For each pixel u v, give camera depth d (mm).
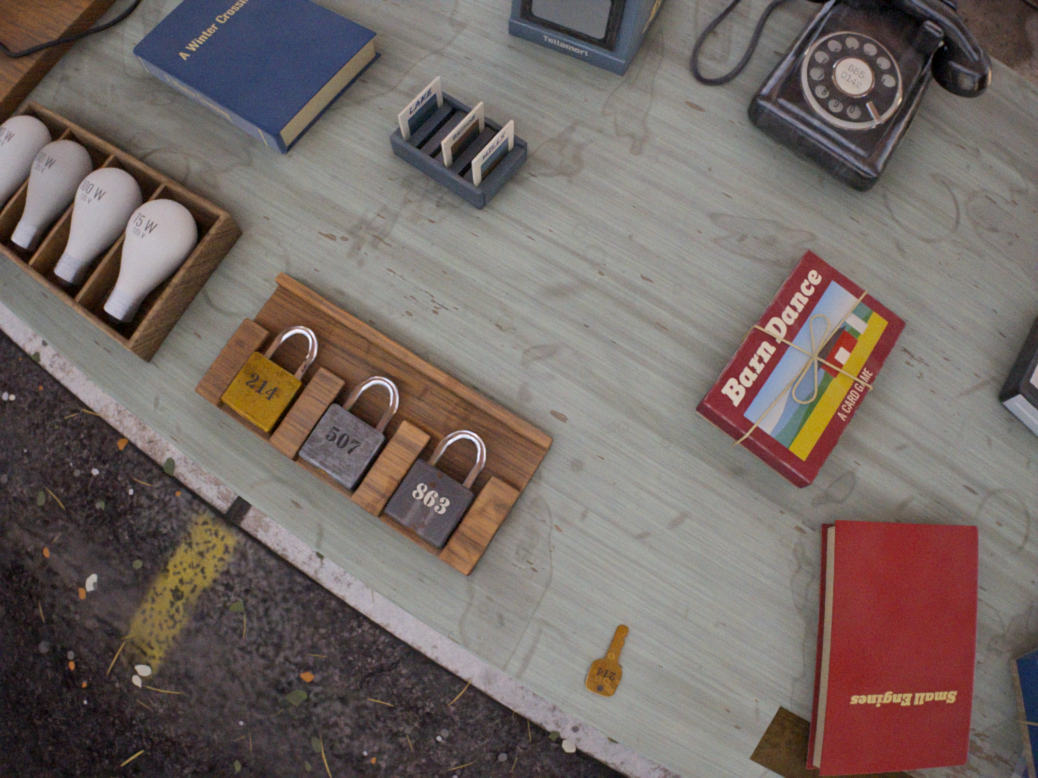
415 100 569
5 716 1160
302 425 531
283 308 569
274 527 1279
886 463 544
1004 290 588
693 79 643
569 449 547
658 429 552
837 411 523
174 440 547
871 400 559
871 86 555
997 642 502
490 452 538
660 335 572
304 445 521
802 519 533
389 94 636
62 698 1177
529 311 577
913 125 635
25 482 1292
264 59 611
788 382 529
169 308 554
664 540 529
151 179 586
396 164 614
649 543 528
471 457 537
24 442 1314
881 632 482
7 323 1387
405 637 1228
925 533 501
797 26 666
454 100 603
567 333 572
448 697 1199
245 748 1166
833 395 526
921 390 561
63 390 1345
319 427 524
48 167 548
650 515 534
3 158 563
